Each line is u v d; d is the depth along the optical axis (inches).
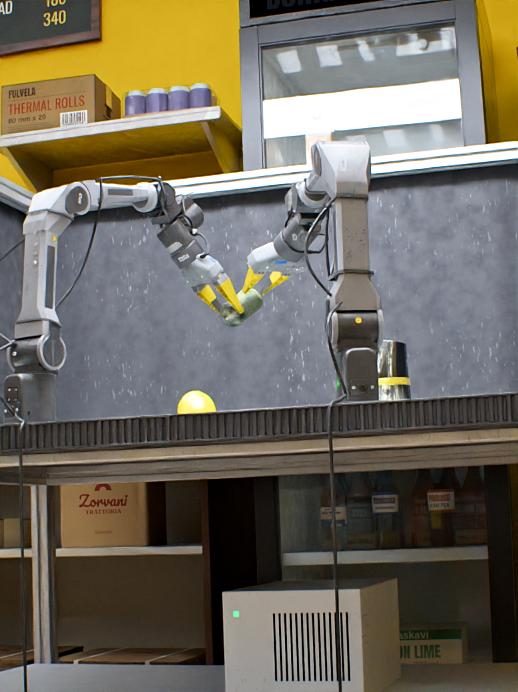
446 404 68.46
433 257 108.44
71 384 116.98
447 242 108.33
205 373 113.33
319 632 82.30
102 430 74.35
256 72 120.10
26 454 77.29
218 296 113.94
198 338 113.89
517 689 83.97
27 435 75.67
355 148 76.48
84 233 118.56
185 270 95.35
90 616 143.32
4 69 157.20
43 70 155.62
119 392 115.61
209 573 117.97
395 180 110.26
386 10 117.36
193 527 141.37
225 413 72.16
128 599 142.34
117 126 135.85
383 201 110.34
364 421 69.72
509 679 89.37
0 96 156.82
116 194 88.27
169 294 115.32
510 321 105.83
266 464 108.39
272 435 71.10
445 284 107.91
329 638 82.07
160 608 141.17
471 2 115.19
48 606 112.27
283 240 90.82
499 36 140.27
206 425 72.38
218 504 122.09
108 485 125.93
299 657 82.49
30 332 80.38
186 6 151.39
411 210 109.45
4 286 113.55
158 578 141.70
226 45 149.25
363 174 75.29
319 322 110.76
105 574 143.49
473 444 102.37
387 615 90.45
